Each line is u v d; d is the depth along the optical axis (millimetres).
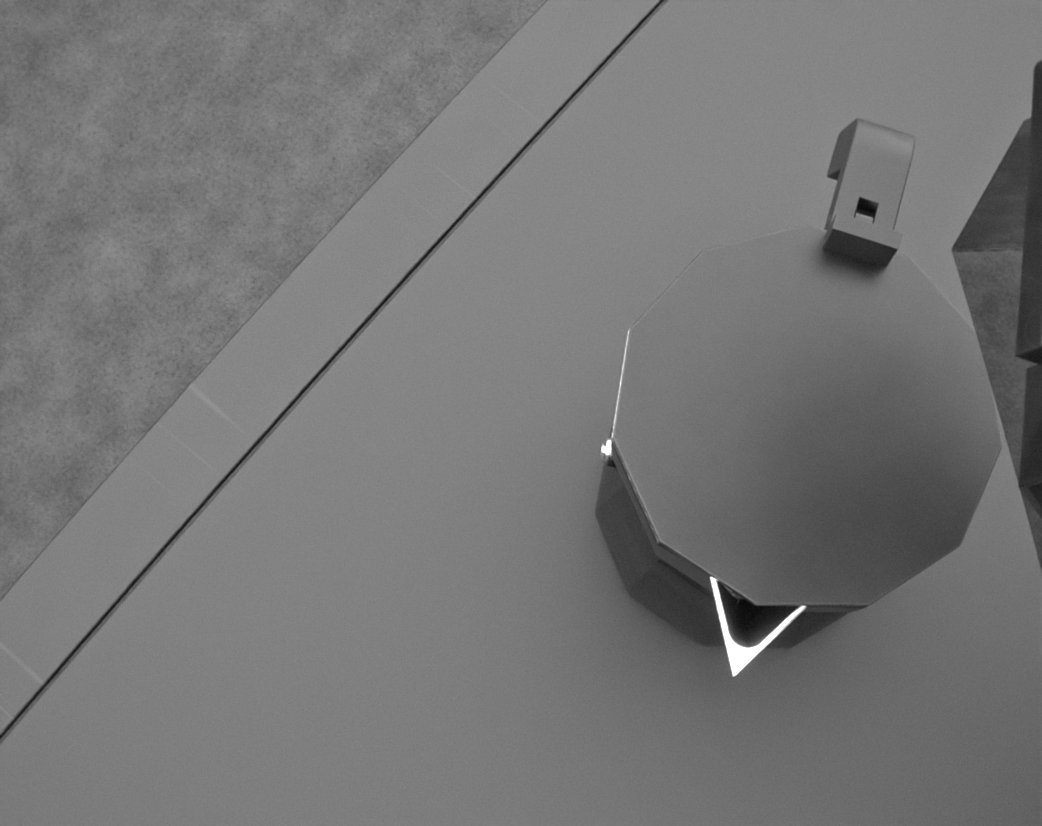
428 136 621
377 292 609
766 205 615
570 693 579
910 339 469
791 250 474
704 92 623
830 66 627
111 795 569
